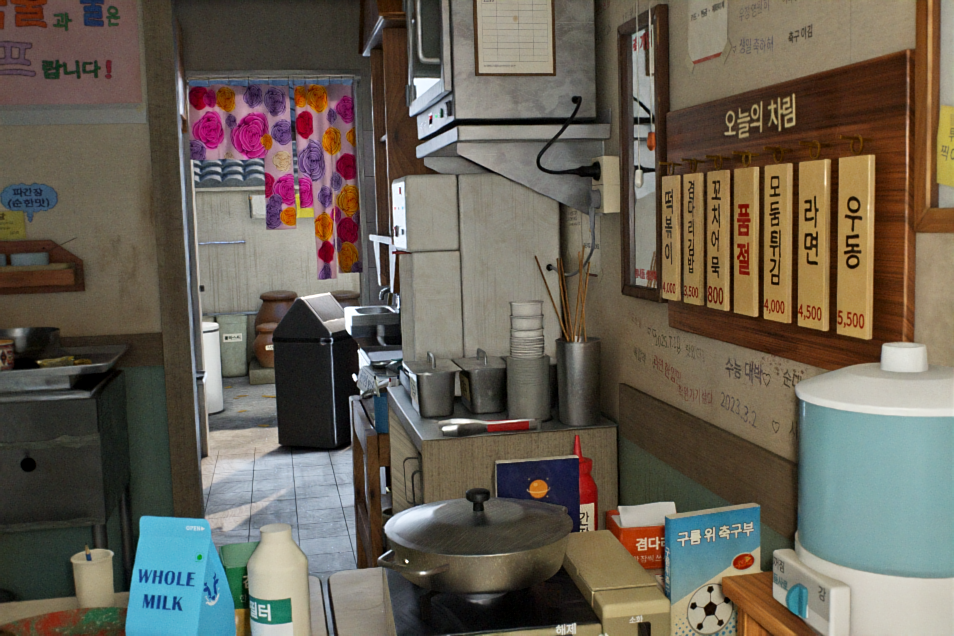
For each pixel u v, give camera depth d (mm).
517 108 1956
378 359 3910
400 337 4438
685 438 1655
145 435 3154
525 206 2290
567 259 2313
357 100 5434
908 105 1030
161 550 1005
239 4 5260
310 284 8545
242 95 5312
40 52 2976
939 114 986
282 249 8468
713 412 1571
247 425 6266
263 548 1016
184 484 3179
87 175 3041
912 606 814
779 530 1352
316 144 5367
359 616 1410
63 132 3014
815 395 860
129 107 3044
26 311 3044
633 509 1582
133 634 988
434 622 1200
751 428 1445
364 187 5489
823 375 911
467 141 1925
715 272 1452
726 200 1411
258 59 5308
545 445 1977
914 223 1016
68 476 2613
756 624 1015
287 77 5312
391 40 2653
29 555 3117
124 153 3056
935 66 980
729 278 1425
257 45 5300
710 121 1495
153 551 1007
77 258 3046
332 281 8581
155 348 3122
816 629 858
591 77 1981
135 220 3083
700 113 1528
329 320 5558
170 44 3036
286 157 5368
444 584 1199
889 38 1075
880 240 1089
